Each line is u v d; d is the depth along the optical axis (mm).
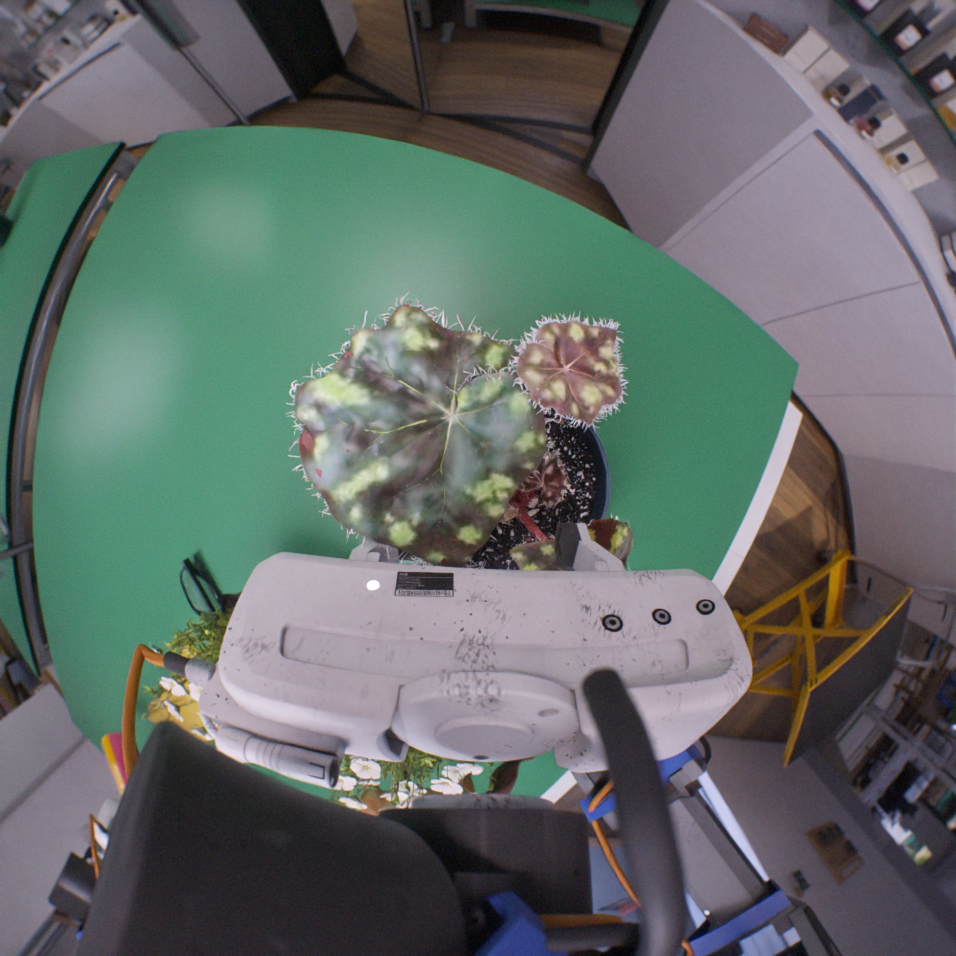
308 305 309
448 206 296
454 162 288
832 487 1247
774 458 331
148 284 299
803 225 481
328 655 111
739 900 80
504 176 291
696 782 1496
